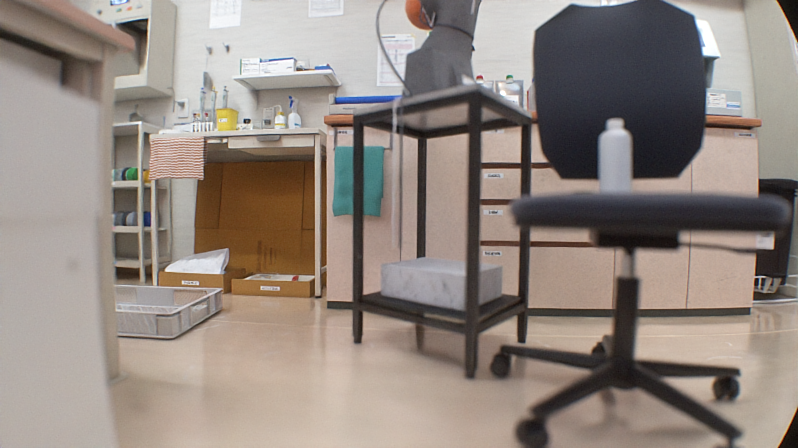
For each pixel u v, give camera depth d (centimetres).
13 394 34.3
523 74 209.9
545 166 155.1
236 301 176.7
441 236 157.8
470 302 95.6
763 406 70.5
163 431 69.7
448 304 107.3
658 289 147.2
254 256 220.7
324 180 219.5
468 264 95.7
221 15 231.2
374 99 161.6
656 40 91.1
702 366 76.2
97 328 53.5
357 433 72.3
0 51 66.6
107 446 53.4
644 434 67.8
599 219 61.2
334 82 216.5
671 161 89.0
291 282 186.3
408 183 158.7
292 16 225.5
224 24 231.1
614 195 61.2
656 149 89.9
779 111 172.4
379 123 126.4
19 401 35.1
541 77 102.1
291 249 218.2
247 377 96.3
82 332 49.4
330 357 110.8
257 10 228.2
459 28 110.9
